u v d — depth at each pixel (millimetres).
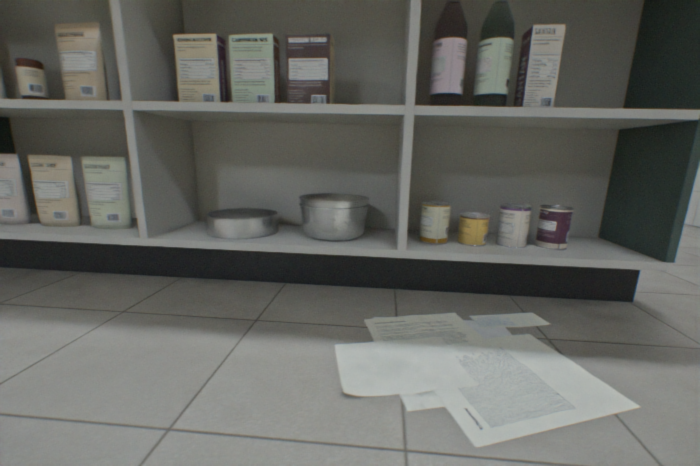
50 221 999
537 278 877
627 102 952
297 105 792
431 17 957
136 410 463
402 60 988
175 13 973
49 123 1117
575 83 965
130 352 597
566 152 1008
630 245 916
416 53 745
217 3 994
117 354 590
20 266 995
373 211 1095
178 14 987
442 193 1064
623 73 949
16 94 1104
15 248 982
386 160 1056
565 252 871
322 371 558
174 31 972
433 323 729
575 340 677
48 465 379
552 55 789
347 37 986
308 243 891
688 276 1089
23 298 799
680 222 780
